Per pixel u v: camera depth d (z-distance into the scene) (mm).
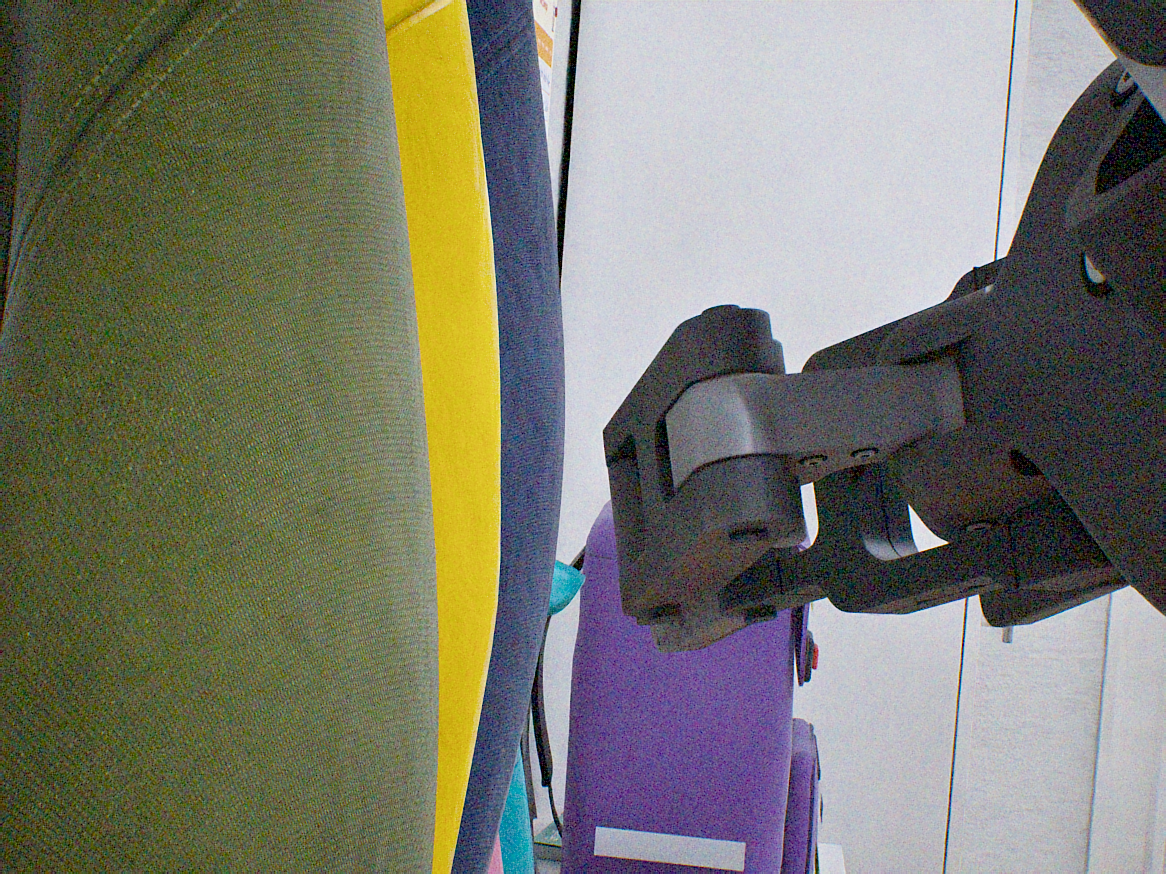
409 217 808
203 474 533
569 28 2752
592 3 2740
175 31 533
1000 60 2706
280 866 548
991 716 3405
